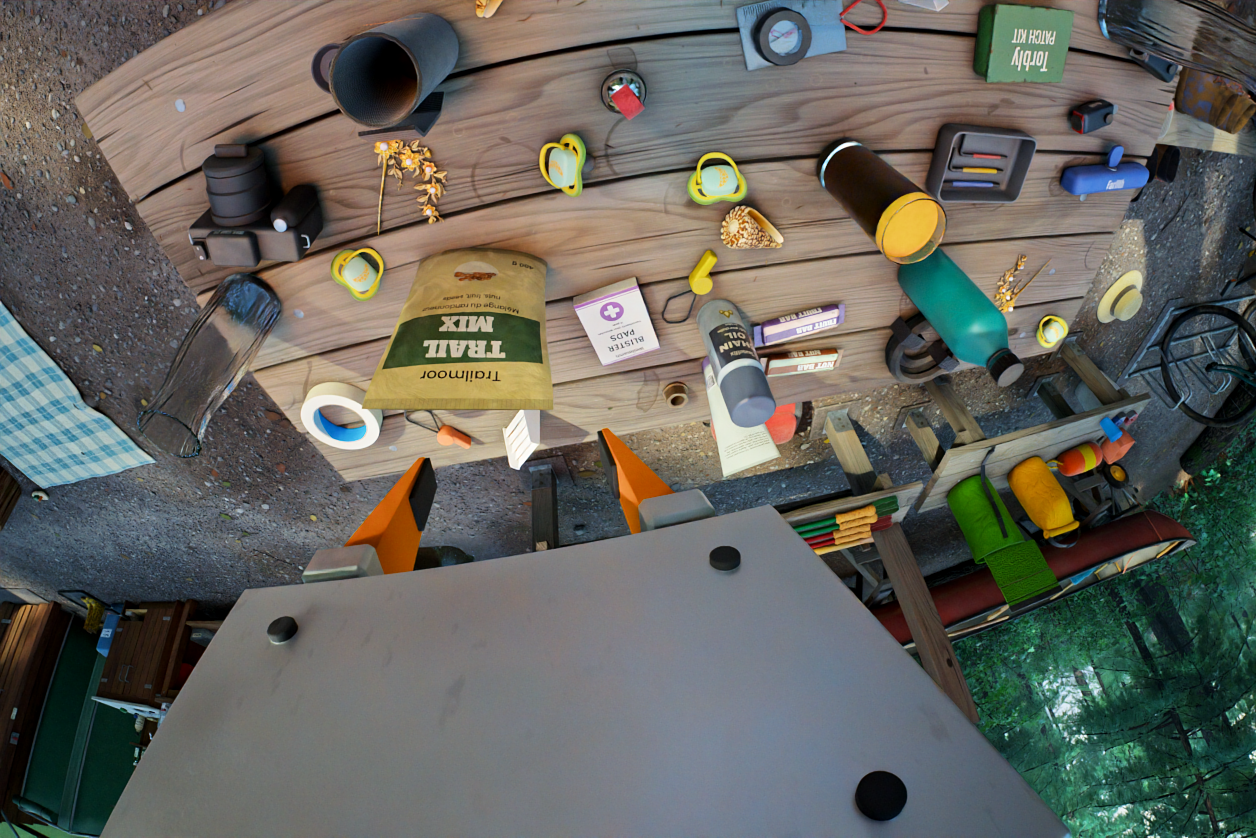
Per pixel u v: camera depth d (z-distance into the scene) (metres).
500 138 0.412
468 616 0.082
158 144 0.325
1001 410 2.336
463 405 0.363
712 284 0.548
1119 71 0.390
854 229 0.536
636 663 0.071
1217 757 3.602
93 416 1.407
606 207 0.481
